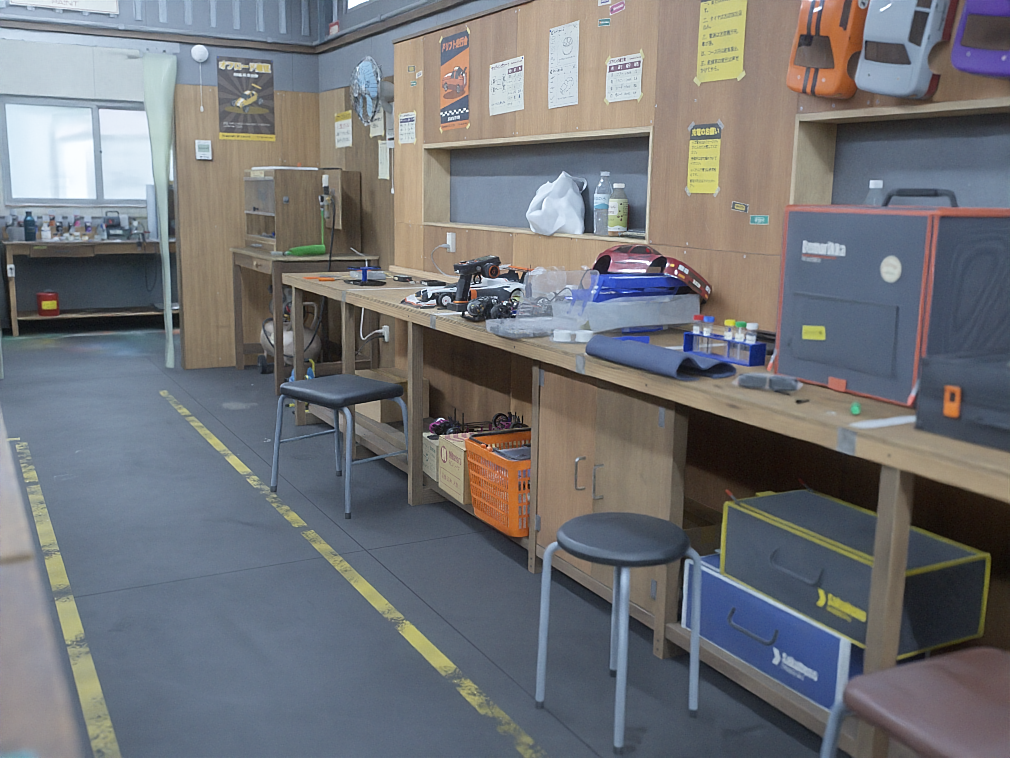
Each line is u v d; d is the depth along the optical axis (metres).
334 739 2.198
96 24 5.954
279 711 2.311
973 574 2.062
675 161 3.252
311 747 2.165
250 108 6.517
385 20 5.561
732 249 3.045
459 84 4.559
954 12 2.306
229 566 3.191
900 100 2.471
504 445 3.485
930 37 2.296
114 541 3.397
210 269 6.575
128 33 6.070
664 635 2.592
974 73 2.194
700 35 3.096
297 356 5.038
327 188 5.883
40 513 3.670
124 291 8.799
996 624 2.345
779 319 2.399
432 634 2.727
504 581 3.108
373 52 5.824
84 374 6.384
